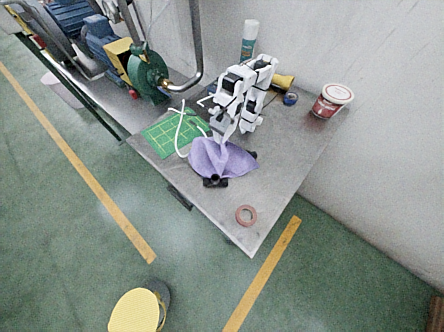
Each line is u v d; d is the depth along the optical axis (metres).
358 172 0.816
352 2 0.457
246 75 0.281
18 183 1.391
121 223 1.218
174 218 1.237
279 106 0.649
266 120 0.608
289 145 0.547
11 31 0.740
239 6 0.663
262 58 0.367
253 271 1.061
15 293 1.005
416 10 0.398
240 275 1.050
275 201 0.446
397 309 0.962
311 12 0.529
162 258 1.100
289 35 0.614
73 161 1.506
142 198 1.320
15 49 2.621
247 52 0.677
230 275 1.050
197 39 0.701
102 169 1.461
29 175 1.431
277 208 0.436
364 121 0.641
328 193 1.077
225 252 1.118
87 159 1.517
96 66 1.260
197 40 0.704
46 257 1.105
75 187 1.371
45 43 1.014
